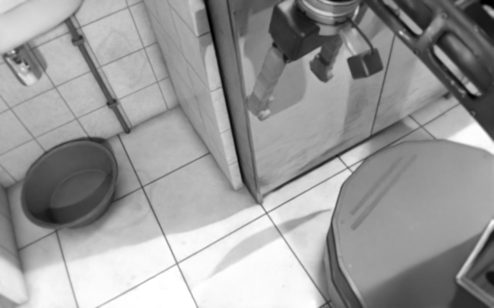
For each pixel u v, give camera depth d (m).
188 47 0.875
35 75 0.880
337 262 0.813
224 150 1.069
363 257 0.810
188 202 1.246
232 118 0.983
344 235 0.844
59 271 1.161
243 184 1.259
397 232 0.832
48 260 1.188
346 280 0.789
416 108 1.227
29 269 1.176
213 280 1.086
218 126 0.986
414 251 0.802
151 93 1.406
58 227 1.131
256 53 0.727
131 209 1.259
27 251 1.215
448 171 0.901
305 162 1.117
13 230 1.262
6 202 1.318
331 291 0.939
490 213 0.823
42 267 1.175
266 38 0.713
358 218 0.862
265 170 1.040
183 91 1.248
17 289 1.075
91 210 1.154
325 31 0.382
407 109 1.200
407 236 0.823
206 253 1.136
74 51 1.155
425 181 0.894
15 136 1.253
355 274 0.791
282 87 0.833
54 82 1.192
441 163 0.916
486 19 0.253
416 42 0.285
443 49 0.279
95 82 1.264
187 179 1.300
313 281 1.050
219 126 0.984
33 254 1.206
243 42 0.693
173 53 1.089
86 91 1.271
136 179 1.328
